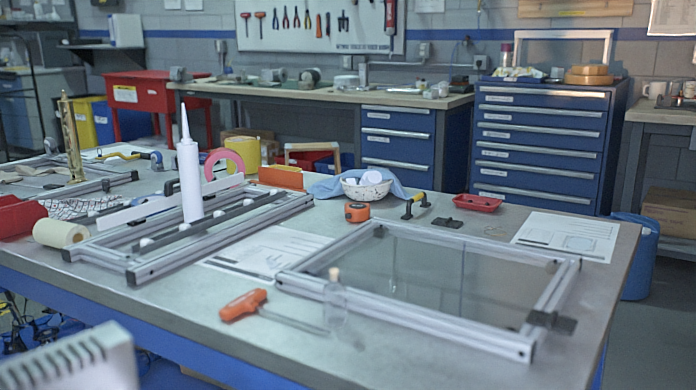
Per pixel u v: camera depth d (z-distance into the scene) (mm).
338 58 4425
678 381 2168
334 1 4292
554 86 3025
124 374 649
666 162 3383
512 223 1444
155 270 1166
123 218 1311
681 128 2723
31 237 1385
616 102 2975
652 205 3047
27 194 1620
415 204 1603
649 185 3464
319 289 1043
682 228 2996
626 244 1303
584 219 1467
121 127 5483
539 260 1192
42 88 5854
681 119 2666
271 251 1281
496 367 845
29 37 5881
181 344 1103
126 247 1315
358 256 1250
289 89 3904
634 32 3298
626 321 2597
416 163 3488
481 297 1059
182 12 5202
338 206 1593
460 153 3783
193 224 1338
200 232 1405
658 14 3210
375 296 1002
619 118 3201
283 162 4166
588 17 3406
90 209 1571
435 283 1117
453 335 910
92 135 5609
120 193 1738
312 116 4708
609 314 995
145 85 4767
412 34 4039
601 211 3161
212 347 978
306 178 1885
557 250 1271
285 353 886
